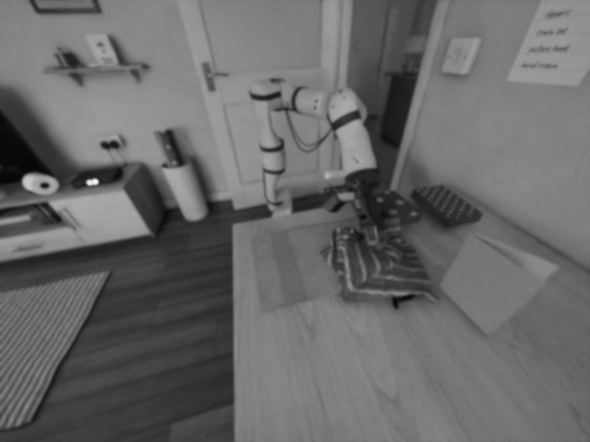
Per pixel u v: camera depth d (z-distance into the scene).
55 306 1.242
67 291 1.317
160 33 1.315
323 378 0.331
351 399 0.311
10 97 1.314
